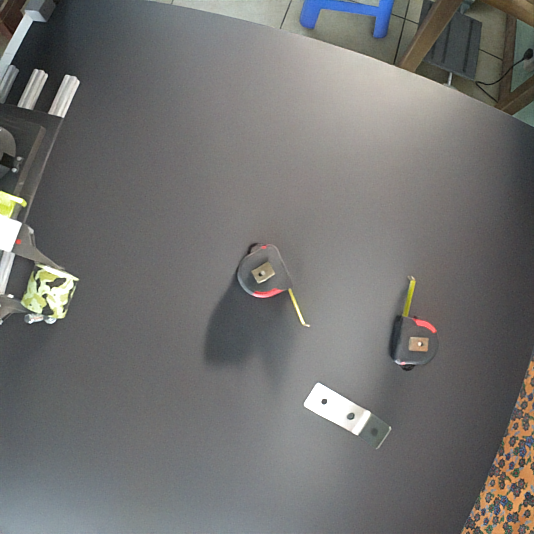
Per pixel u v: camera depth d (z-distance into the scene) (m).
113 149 0.563
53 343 0.552
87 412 0.549
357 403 0.556
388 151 0.569
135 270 0.558
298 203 0.564
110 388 0.551
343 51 0.574
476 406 0.558
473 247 0.566
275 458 0.551
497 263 0.566
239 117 0.568
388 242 0.564
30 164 0.532
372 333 0.560
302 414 0.554
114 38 0.570
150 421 0.551
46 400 0.549
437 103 0.573
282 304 0.559
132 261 0.558
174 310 0.557
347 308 0.560
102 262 0.557
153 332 0.555
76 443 0.547
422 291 0.563
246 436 0.552
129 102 0.566
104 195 0.561
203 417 0.552
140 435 0.550
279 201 0.564
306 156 0.567
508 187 0.571
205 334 0.556
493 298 0.564
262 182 0.565
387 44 1.449
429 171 0.569
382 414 0.556
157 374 0.553
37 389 0.549
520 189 0.571
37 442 0.546
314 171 0.566
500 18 1.466
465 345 0.561
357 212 0.565
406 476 0.553
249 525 0.547
